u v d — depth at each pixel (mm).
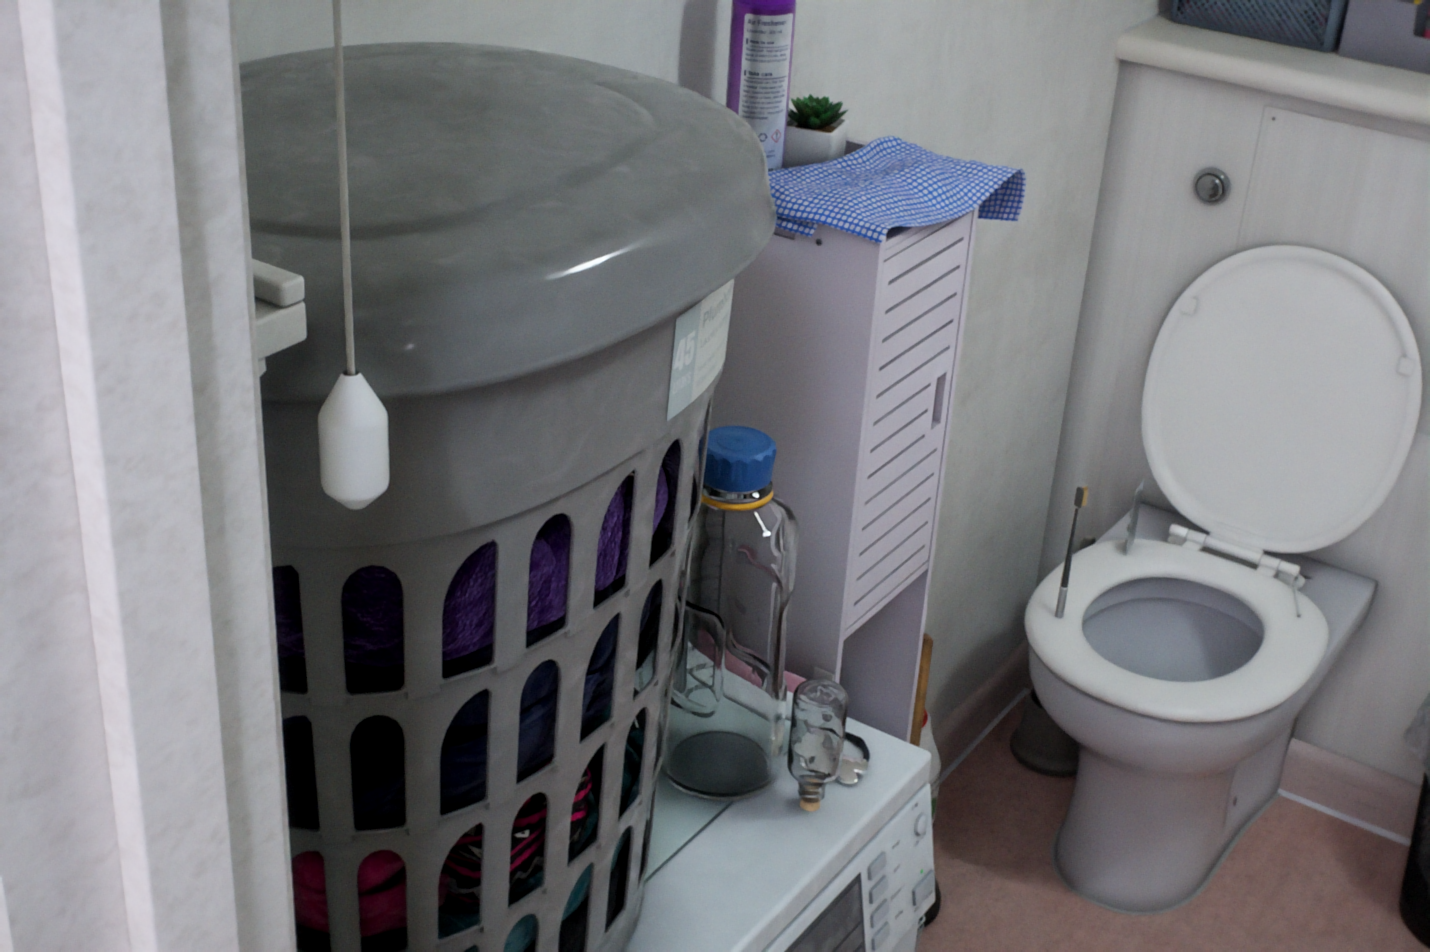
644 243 900
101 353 463
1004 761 2874
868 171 1733
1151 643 2685
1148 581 2637
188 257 494
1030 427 2727
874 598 1853
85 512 486
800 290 1682
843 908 1383
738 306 1728
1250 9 2539
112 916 549
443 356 831
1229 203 2561
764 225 1009
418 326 822
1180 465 2660
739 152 1005
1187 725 2318
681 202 935
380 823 1006
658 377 971
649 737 1145
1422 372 2498
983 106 2246
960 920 2557
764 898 1306
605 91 1060
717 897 1304
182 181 484
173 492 499
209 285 503
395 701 944
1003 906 2586
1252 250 2554
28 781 504
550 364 861
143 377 477
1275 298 2553
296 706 939
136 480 486
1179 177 2587
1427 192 2408
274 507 871
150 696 516
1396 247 2456
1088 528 2878
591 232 890
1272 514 2602
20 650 487
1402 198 2429
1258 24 2550
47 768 508
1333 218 2489
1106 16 2482
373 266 837
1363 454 2524
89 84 435
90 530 488
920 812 1469
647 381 963
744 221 976
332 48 1134
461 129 987
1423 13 2465
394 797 995
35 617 488
